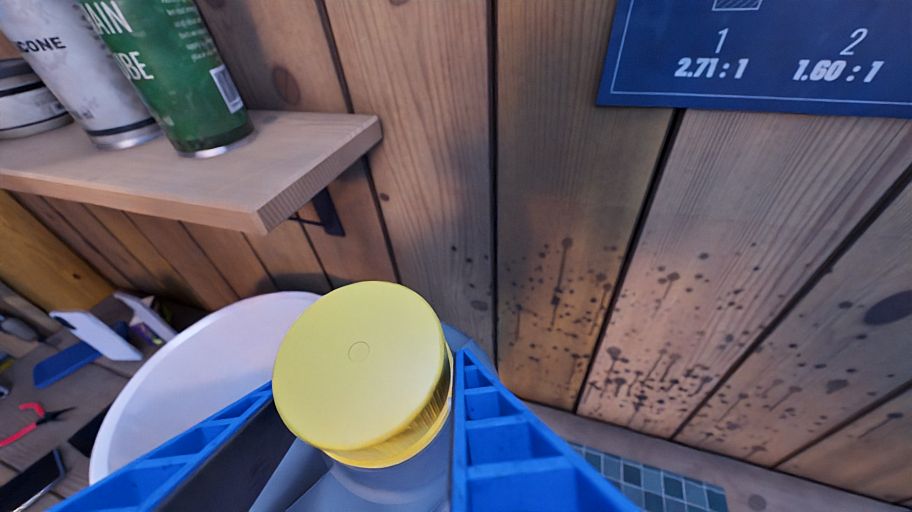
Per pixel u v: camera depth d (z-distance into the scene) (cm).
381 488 10.9
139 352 72.6
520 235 37.3
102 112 29.0
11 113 34.2
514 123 29.4
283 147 28.1
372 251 47.4
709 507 47.3
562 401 58.2
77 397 68.0
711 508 47.2
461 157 33.2
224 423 7.7
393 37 27.9
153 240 68.0
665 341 40.7
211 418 8.0
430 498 11.3
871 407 37.5
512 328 49.0
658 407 50.1
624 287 37.3
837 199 25.3
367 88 31.6
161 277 80.1
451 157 33.6
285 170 24.7
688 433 52.2
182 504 5.9
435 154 33.9
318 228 47.9
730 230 29.4
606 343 44.4
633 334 41.7
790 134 23.6
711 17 20.8
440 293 49.0
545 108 27.8
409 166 35.9
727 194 27.6
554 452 5.6
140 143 31.4
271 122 33.2
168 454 7.1
